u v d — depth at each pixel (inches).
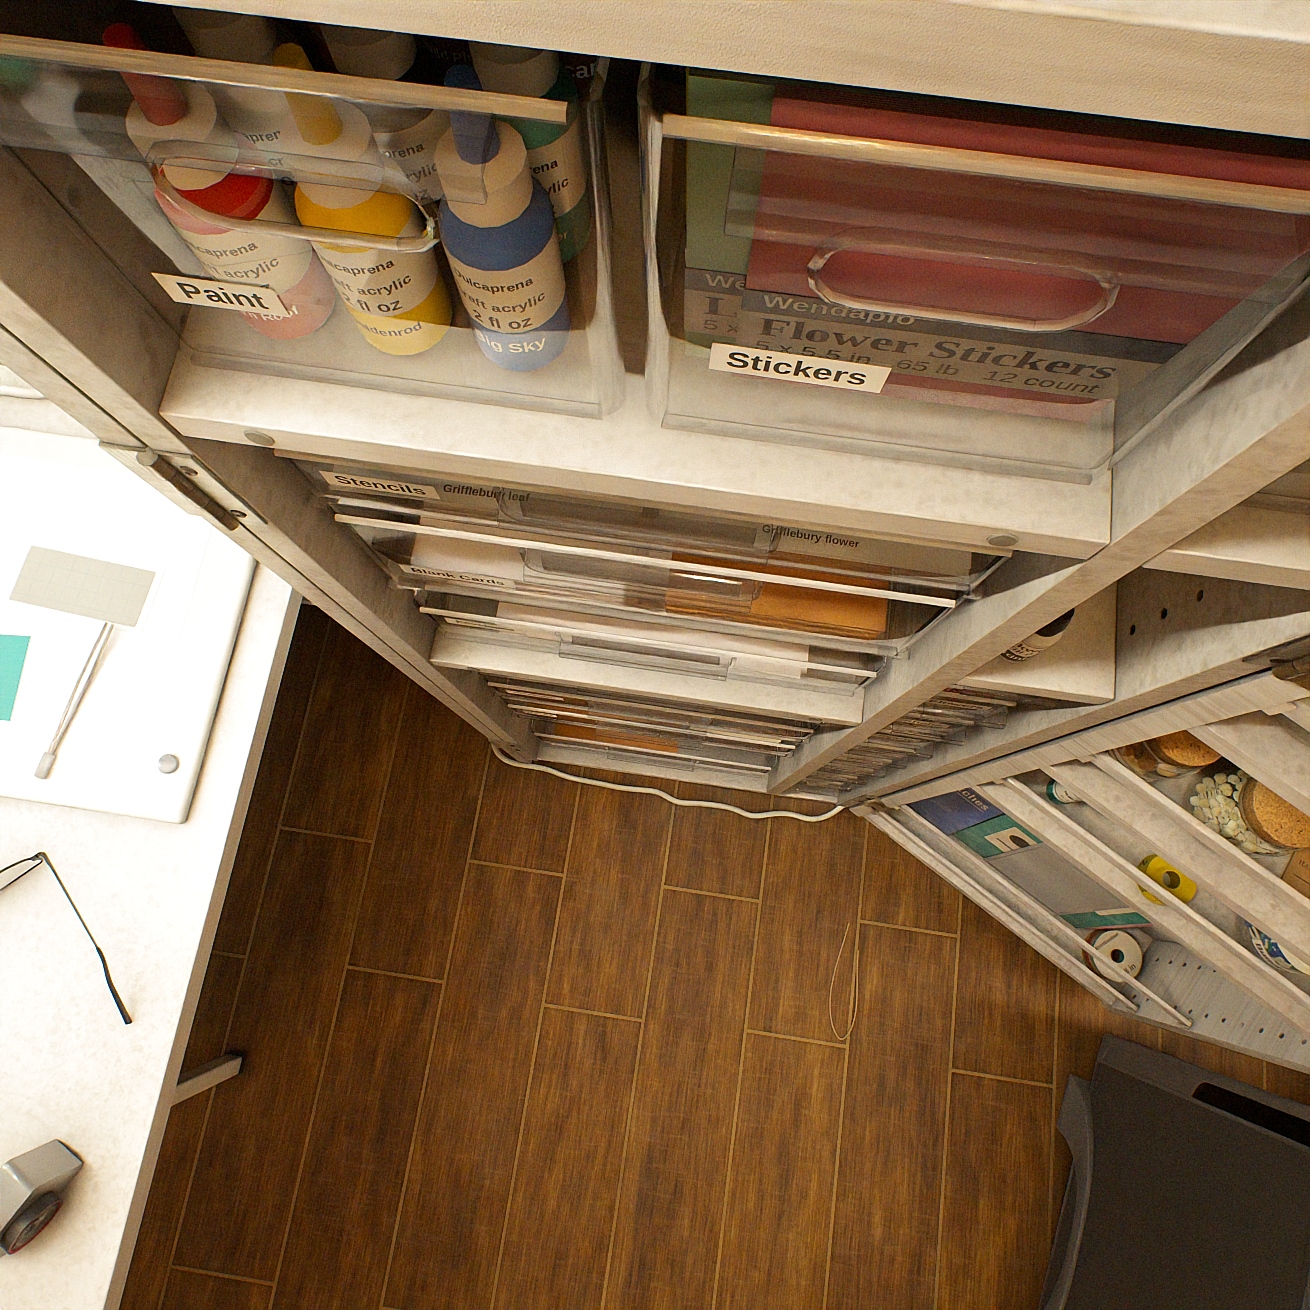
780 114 7.22
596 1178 49.28
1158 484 11.04
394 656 27.23
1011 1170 49.33
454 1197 49.07
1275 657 15.05
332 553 19.23
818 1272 48.13
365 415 12.56
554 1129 49.89
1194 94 5.56
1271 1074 50.50
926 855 49.62
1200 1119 39.96
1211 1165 38.28
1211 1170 38.17
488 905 52.88
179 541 26.23
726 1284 48.00
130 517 26.42
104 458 26.90
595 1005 51.49
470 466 12.75
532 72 9.98
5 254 9.64
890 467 12.34
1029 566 15.00
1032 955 52.11
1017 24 5.30
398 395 12.63
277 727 55.55
